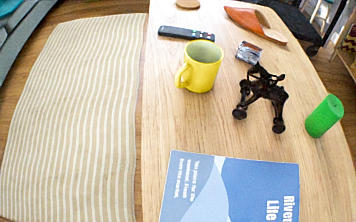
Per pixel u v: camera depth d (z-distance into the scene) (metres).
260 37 0.615
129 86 0.986
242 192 0.339
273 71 0.527
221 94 0.464
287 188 0.343
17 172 0.679
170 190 0.335
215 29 0.609
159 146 0.385
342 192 0.337
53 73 1.014
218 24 0.628
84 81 0.993
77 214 0.639
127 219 0.657
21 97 0.902
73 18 1.361
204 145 0.393
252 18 0.594
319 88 0.515
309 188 0.348
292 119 0.442
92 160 0.774
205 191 0.338
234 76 0.499
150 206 0.322
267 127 0.425
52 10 1.478
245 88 0.445
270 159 0.384
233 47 0.565
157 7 0.667
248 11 0.600
